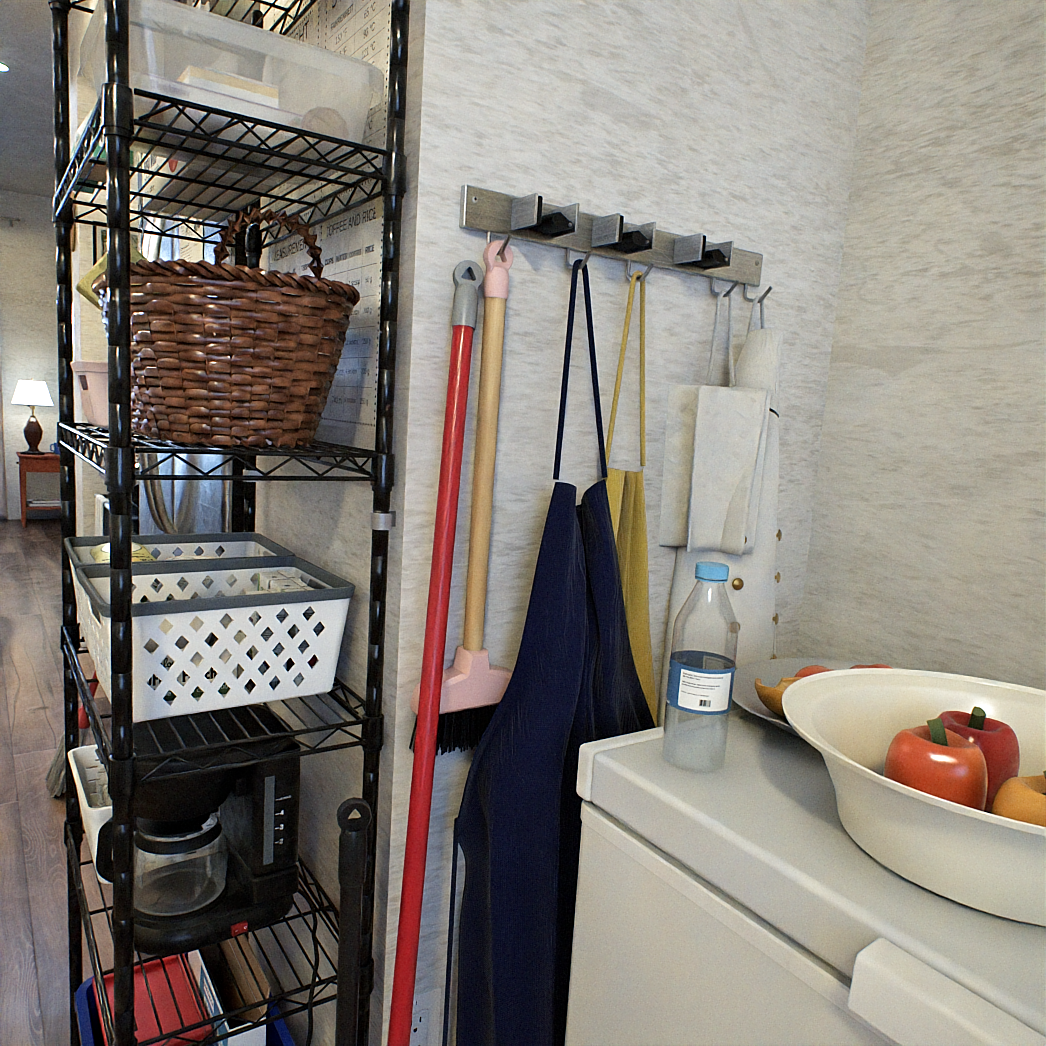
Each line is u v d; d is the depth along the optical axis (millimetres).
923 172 1136
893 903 601
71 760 1189
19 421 7000
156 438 879
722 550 1089
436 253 879
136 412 905
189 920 979
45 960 1686
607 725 978
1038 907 571
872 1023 547
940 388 1124
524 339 957
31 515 7143
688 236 1023
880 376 1198
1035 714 786
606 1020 838
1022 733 786
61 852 2079
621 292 1024
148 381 828
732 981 694
